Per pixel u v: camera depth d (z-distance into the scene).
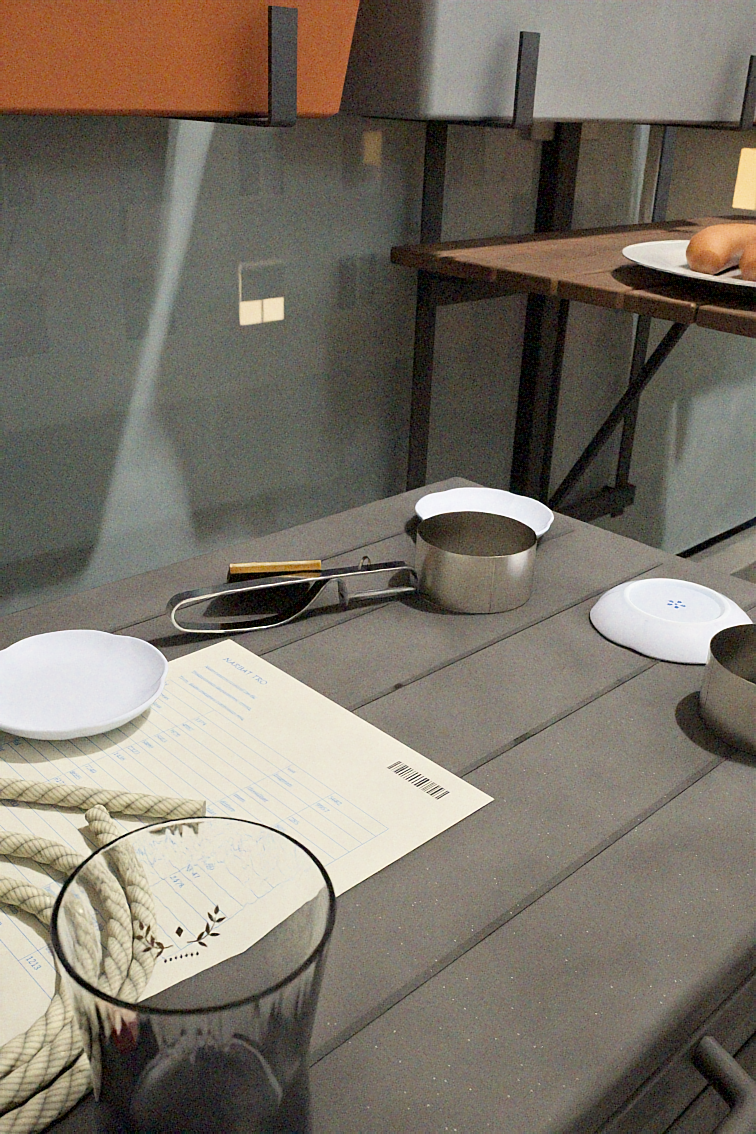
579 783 0.530
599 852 0.481
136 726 0.558
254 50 0.728
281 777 0.523
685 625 0.654
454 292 1.156
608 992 0.407
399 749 0.549
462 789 0.520
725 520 2.251
